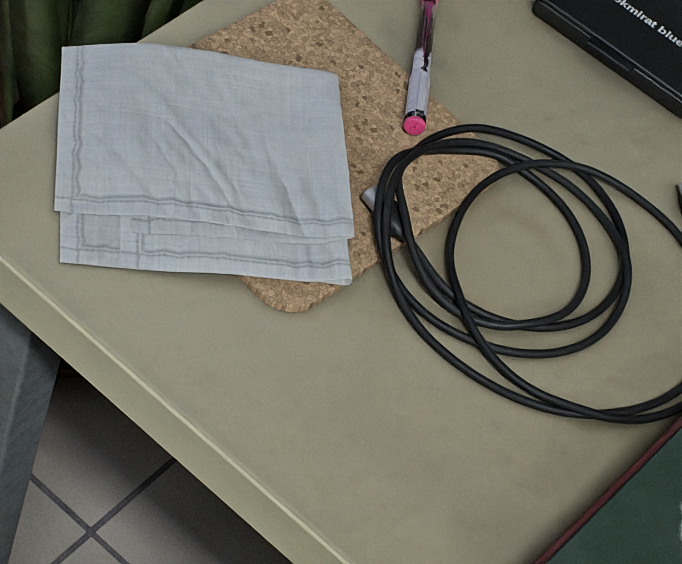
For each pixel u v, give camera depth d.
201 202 0.851
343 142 0.895
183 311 0.820
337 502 0.781
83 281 0.815
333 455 0.795
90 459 1.625
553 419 0.842
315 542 0.770
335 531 0.771
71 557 1.560
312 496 0.779
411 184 0.903
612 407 0.857
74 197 0.840
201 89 0.896
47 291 0.806
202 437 0.783
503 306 0.877
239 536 1.620
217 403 0.795
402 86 0.945
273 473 0.781
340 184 0.877
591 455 0.836
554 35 1.011
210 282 0.835
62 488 1.599
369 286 0.860
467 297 0.874
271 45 0.936
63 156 0.853
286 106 0.906
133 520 1.599
